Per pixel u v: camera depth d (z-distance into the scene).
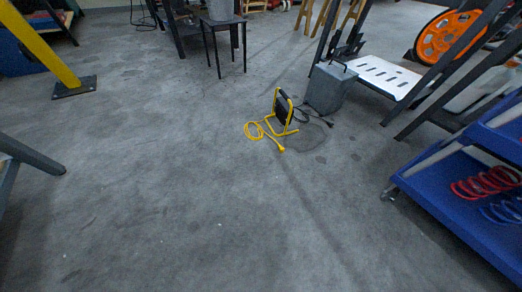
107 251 0.689
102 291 0.611
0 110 1.225
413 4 4.280
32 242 0.702
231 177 0.927
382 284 0.647
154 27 2.511
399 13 3.589
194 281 0.636
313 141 1.119
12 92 1.370
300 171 0.965
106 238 0.719
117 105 1.302
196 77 1.612
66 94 1.355
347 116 1.299
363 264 0.687
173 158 0.997
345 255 0.705
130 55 1.879
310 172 0.963
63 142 1.051
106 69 1.660
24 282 0.620
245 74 1.678
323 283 0.644
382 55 2.092
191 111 1.282
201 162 0.985
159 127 1.161
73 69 1.641
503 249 0.588
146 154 1.010
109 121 1.185
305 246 0.722
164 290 0.617
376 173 0.972
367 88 1.575
